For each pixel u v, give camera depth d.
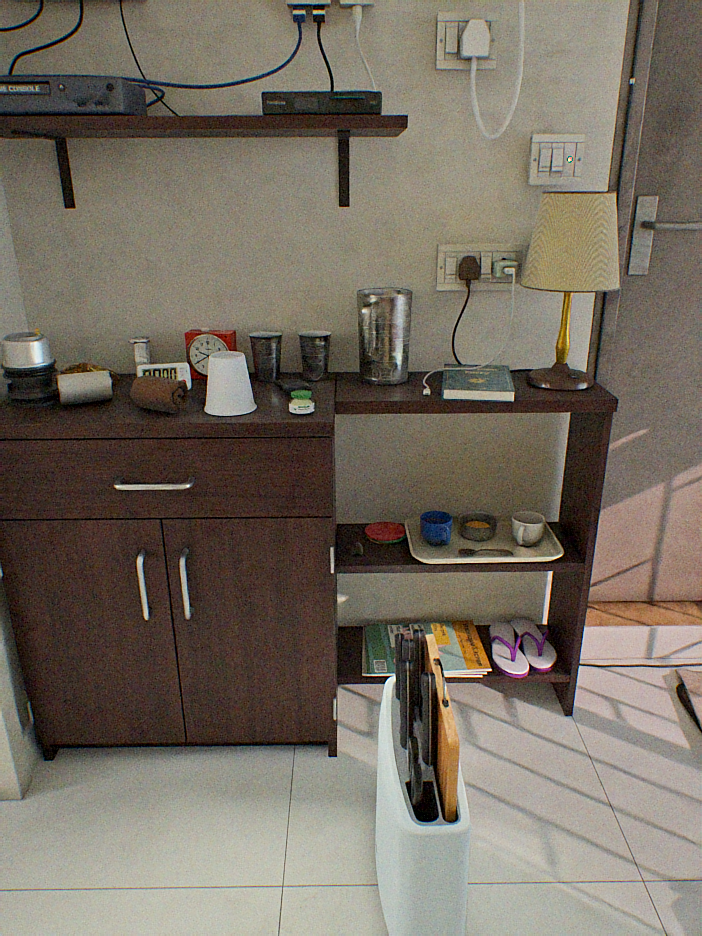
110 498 1.222
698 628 1.730
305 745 1.491
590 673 1.705
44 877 1.209
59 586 1.284
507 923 1.130
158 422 1.176
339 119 1.117
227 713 1.393
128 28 1.258
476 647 1.598
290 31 1.263
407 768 1.065
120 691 1.370
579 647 1.501
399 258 1.407
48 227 1.378
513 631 1.654
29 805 1.350
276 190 1.359
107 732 1.406
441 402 1.288
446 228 1.387
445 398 1.292
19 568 1.269
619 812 1.328
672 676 1.694
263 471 1.207
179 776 1.414
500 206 1.374
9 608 1.300
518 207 1.375
